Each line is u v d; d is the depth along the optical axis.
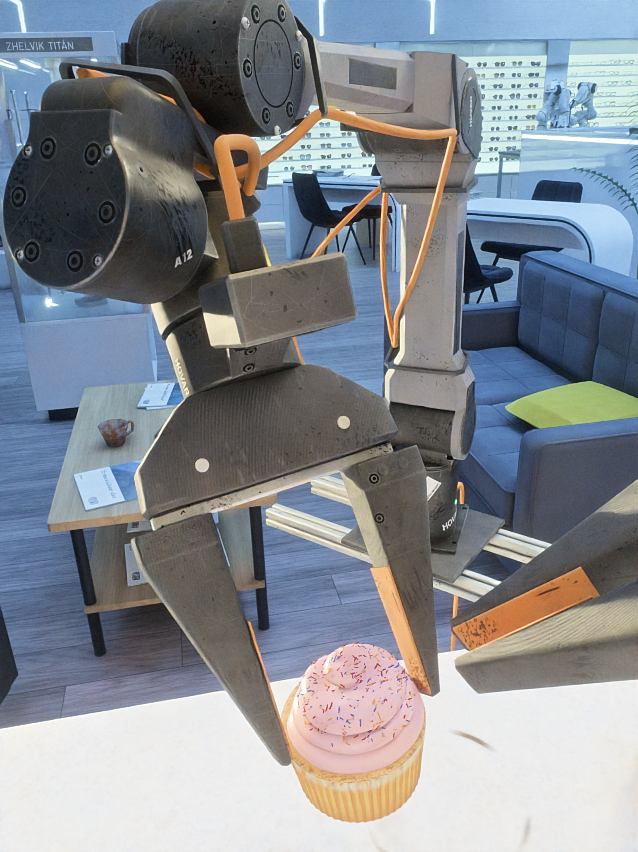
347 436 0.302
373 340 4.466
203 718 0.554
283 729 0.277
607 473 1.749
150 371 3.394
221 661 0.273
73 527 1.707
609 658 0.233
